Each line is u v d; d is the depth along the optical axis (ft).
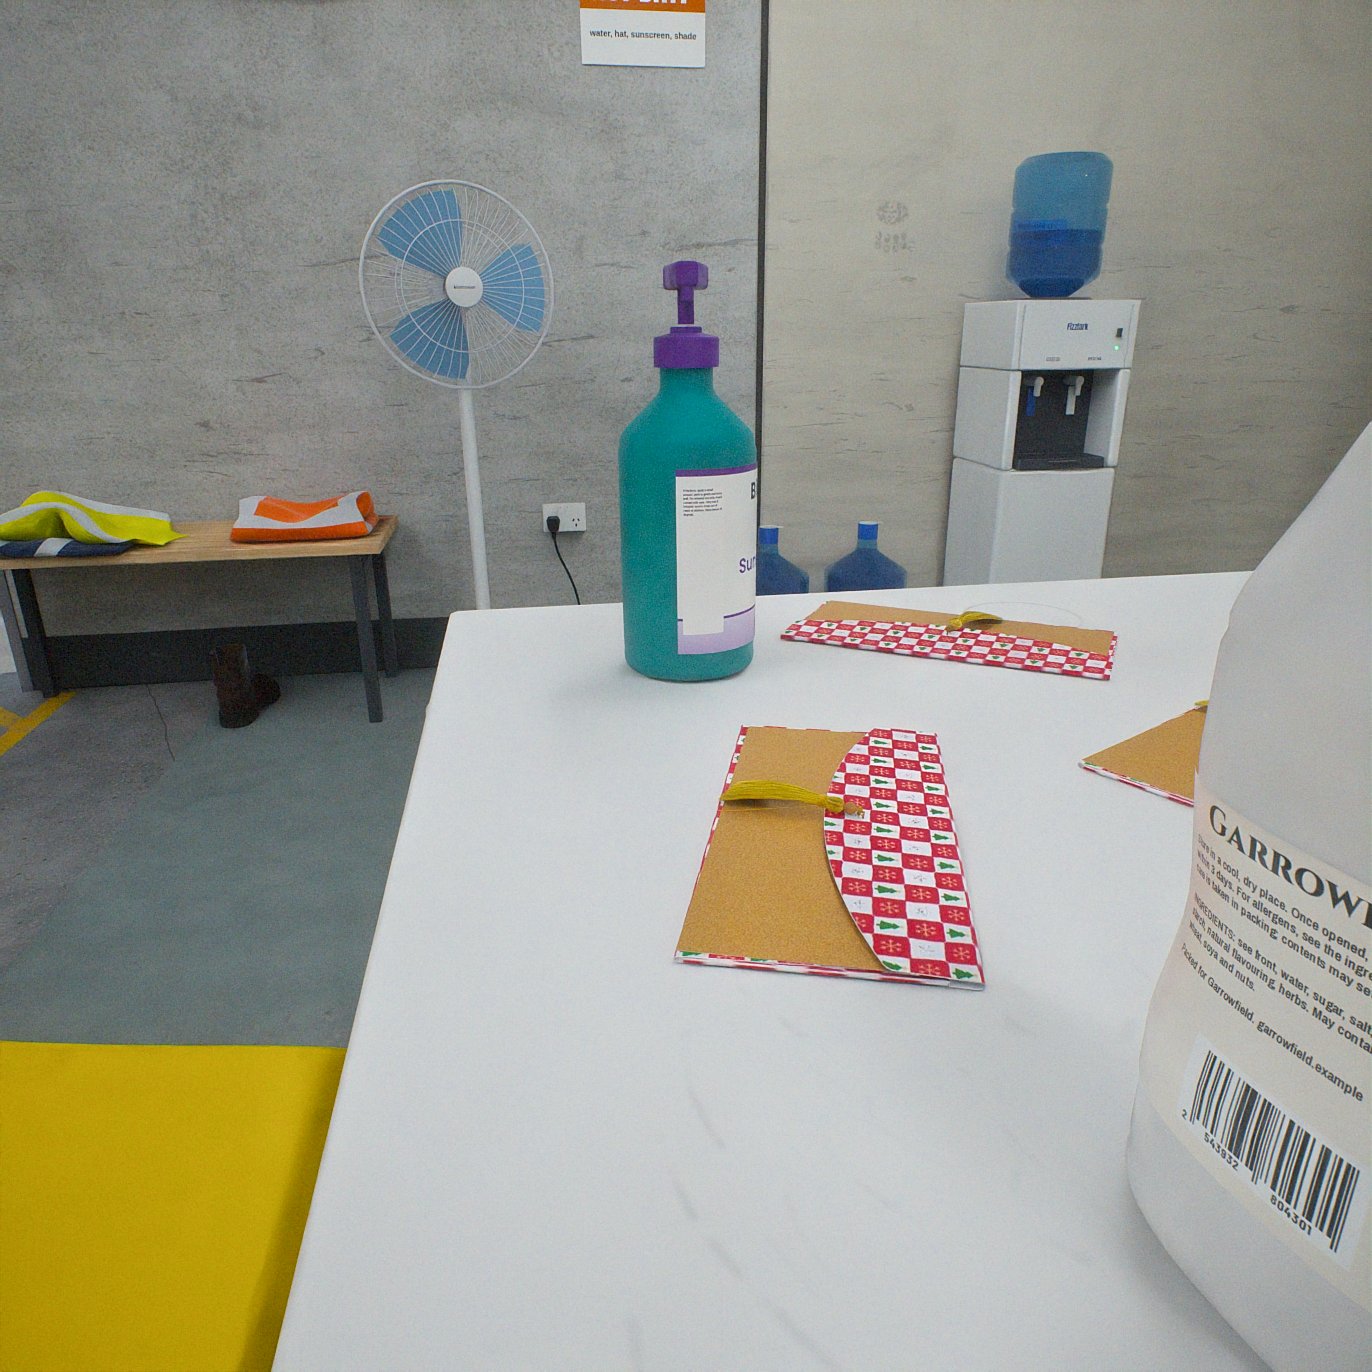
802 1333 0.607
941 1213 0.689
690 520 1.608
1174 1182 0.630
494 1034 0.867
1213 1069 0.587
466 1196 0.706
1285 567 0.522
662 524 1.619
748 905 1.038
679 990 0.923
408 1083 0.812
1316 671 0.492
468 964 0.963
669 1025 0.876
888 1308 0.622
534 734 1.507
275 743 7.603
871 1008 0.896
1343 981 0.501
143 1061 2.056
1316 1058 0.523
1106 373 8.265
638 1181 0.717
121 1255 1.691
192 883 5.685
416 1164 0.733
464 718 1.572
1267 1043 0.550
